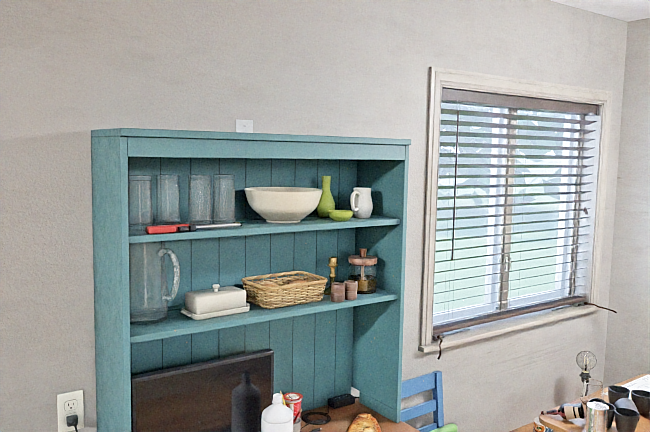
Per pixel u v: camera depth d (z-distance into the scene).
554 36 2.871
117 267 1.530
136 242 1.530
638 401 2.475
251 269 2.013
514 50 2.711
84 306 1.719
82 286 1.711
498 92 2.672
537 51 2.807
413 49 2.357
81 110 1.665
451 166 2.604
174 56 1.804
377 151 1.946
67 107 1.643
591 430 2.284
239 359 1.804
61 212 1.660
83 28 1.648
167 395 1.680
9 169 1.575
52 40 1.606
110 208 1.557
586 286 3.276
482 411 2.820
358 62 2.206
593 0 2.812
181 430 1.714
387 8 2.262
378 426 2.045
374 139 1.921
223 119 1.916
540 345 3.042
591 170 3.223
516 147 2.855
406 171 2.028
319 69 2.110
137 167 1.758
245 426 1.837
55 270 1.665
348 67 2.182
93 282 1.728
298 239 2.111
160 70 1.783
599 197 3.215
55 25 1.607
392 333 2.110
